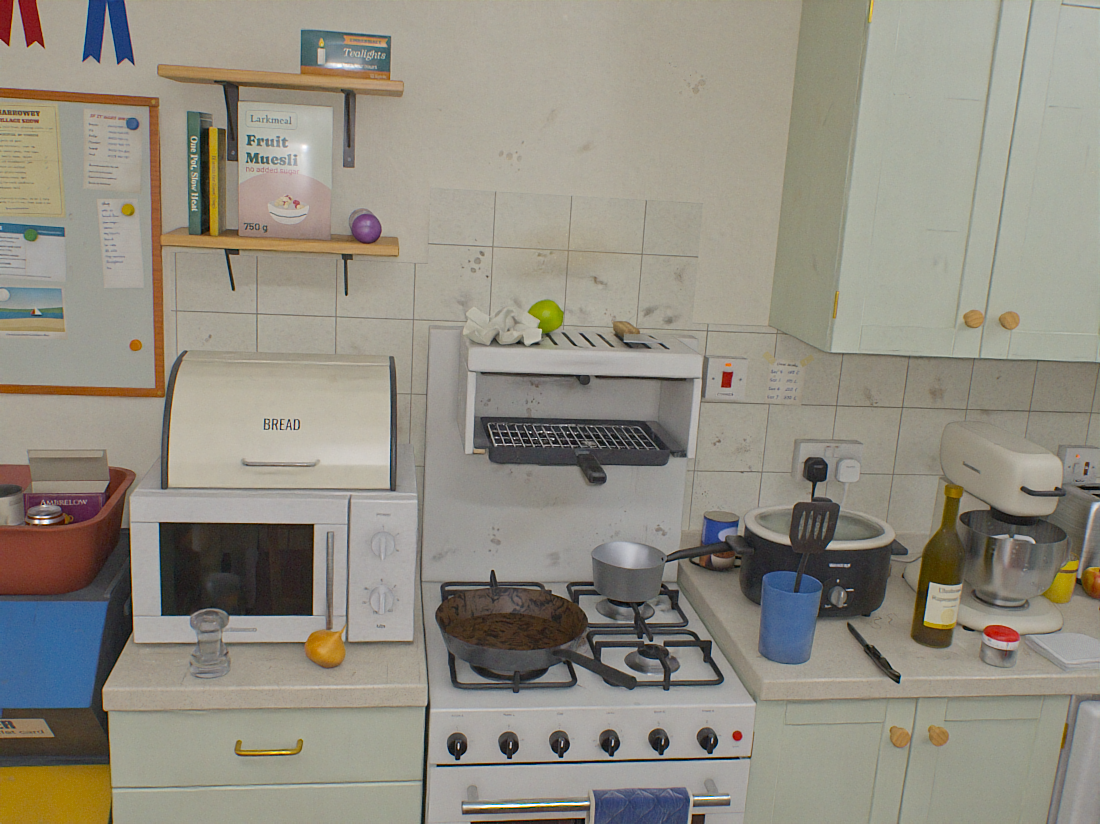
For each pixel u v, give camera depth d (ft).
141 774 5.685
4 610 6.013
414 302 7.248
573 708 5.871
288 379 6.128
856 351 6.619
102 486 6.850
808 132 7.010
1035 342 6.781
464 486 7.314
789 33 7.214
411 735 5.858
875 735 6.314
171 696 5.535
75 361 7.014
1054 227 6.640
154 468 6.169
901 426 7.980
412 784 5.929
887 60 6.224
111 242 6.871
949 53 6.290
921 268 6.578
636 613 6.828
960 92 6.354
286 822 5.873
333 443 5.964
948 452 7.370
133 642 5.990
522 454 6.505
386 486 6.038
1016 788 6.552
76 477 6.796
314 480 5.950
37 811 6.171
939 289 6.627
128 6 6.594
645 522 7.567
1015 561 6.670
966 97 6.367
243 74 6.167
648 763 5.997
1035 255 6.666
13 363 6.960
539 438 6.823
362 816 5.930
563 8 6.964
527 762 5.967
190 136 6.268
